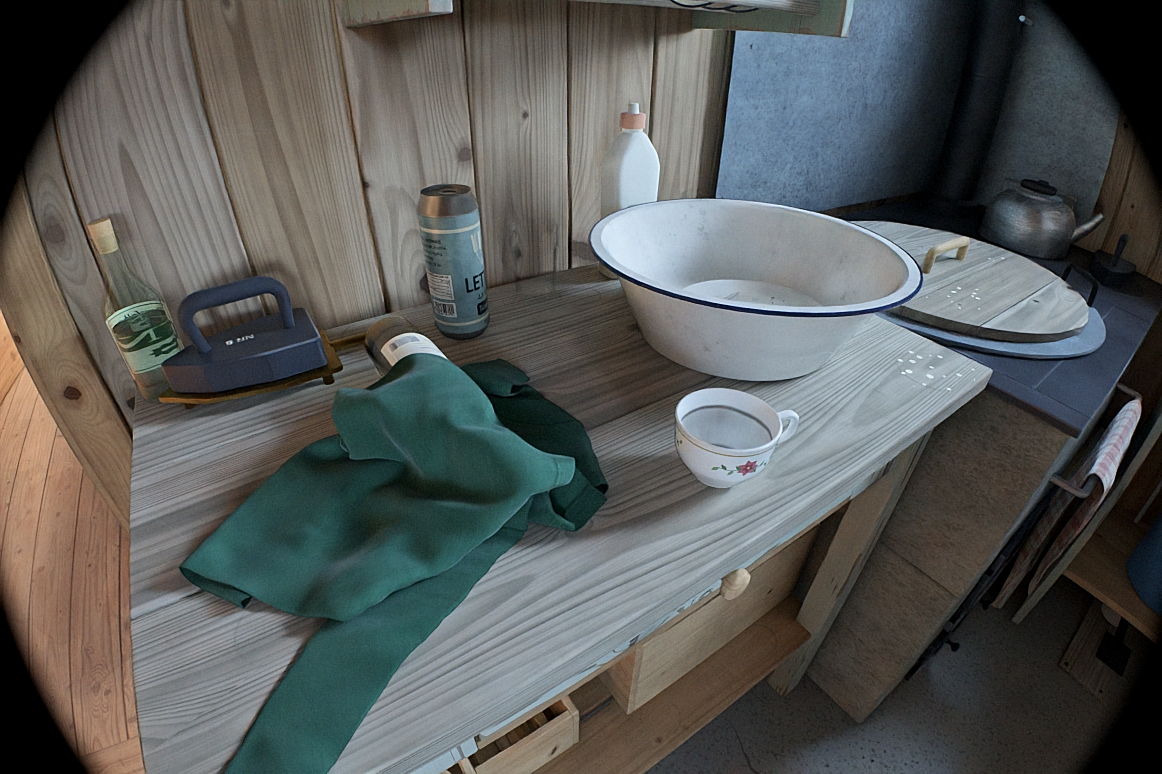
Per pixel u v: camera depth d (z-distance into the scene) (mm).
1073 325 709
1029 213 995
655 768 960
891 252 593
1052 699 1019
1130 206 999
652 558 382
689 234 734
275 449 472
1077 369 652
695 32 760
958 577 739
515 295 743
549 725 702
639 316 590
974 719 1006
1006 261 917
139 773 869
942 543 747
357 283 675
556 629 336
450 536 370
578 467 449
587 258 867
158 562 365
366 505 413
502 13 603
